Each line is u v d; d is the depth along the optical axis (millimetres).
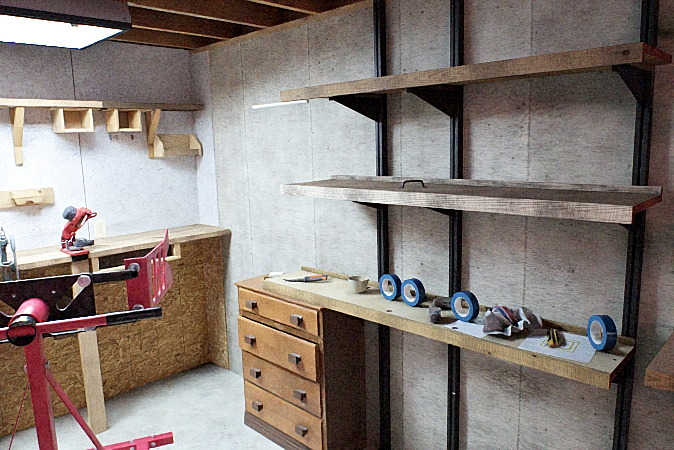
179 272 3613
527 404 2081
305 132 2795
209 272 3695
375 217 2523
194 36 3434
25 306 1620
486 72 1596
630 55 1309
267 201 3117
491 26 1970
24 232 2876
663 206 1644
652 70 1579
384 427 2616
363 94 2248
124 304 3342
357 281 2368
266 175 3089
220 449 2736
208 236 3310
